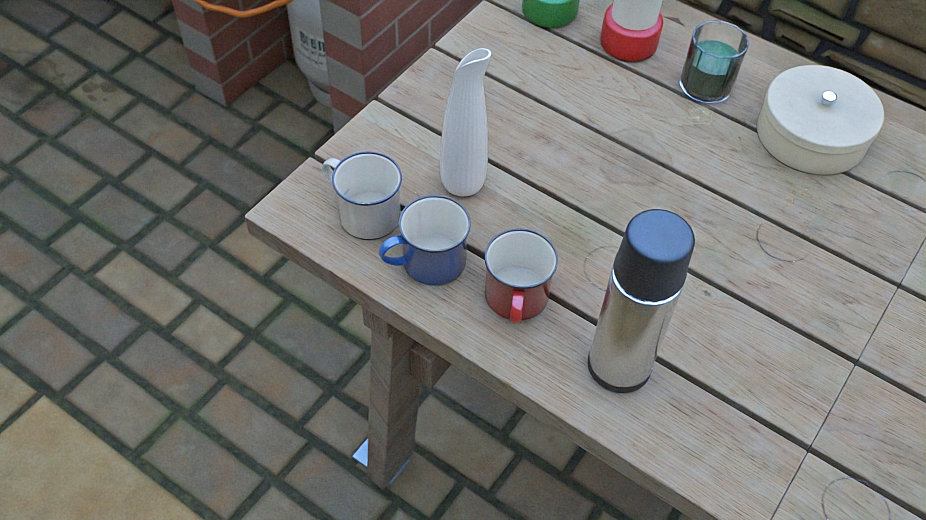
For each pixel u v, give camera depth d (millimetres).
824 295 1232
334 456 1884
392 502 1833
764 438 1112
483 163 1264
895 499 1081
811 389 1151
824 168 1340
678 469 1085
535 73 1457
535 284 1130
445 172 1275
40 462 1851
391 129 1379
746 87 1452
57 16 2594
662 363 1178
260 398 1953
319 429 1911
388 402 1602
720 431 1115
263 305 2075
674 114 1415
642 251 935
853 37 2183
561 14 1495
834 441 1112
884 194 1336
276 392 1956
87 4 2628
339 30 1904
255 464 1870
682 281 977
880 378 1177
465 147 1223
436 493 1838
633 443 1102
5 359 1989
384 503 1823
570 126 1394
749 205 1317
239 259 2151
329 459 1873
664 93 1440
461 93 1163
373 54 1947
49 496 1812
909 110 1845
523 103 1418
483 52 1141
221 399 1943
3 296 2070
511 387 1143
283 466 1864
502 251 1201
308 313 2070
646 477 1090
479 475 1862
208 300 2088
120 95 2432
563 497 1842
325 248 1251
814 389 1151
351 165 1250
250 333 2043
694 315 1208
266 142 2354
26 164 2287
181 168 2306
